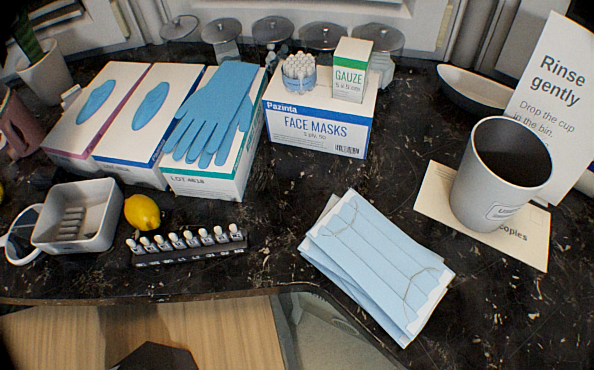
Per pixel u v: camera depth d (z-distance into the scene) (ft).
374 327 1.235
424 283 1.178
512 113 1.363
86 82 2.333
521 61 1.820
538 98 1.248
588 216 1.439
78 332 1.681
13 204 1.681
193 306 1.760
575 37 1.010
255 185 1.660
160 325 1.704
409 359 1.160
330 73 1.685
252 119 1.672
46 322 1.711
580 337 1.124
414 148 1.748
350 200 1.408
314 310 4.058
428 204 1.532
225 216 1.562
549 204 1.497
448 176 1.621
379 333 1.221
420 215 1.508
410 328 1.094
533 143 1.248
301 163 1.728
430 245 1.418
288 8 2.086
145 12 2.310
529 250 1.361
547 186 1.449
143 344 1.618
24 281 1.395
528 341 1.151
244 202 1.603
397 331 1.161
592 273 1.271
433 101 1.961
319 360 4.161
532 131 1.236
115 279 1.397
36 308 1.760
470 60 2.093
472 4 1.819
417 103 1.956
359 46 1.414
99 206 1.558
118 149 1.548
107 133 1.623
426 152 1.727
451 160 1.687
